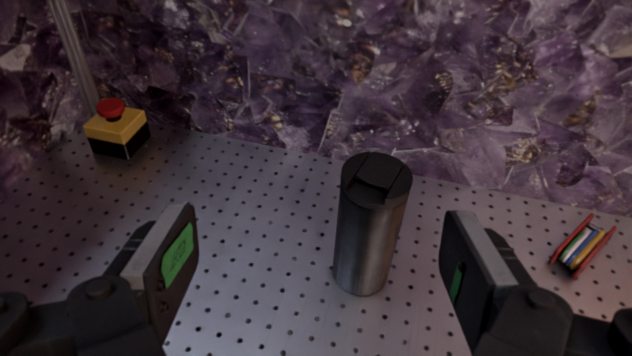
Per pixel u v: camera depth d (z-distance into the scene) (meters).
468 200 0.677
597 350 0.087
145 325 0.078
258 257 0.587
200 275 0.563
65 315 0.094
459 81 0.593
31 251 0.583
